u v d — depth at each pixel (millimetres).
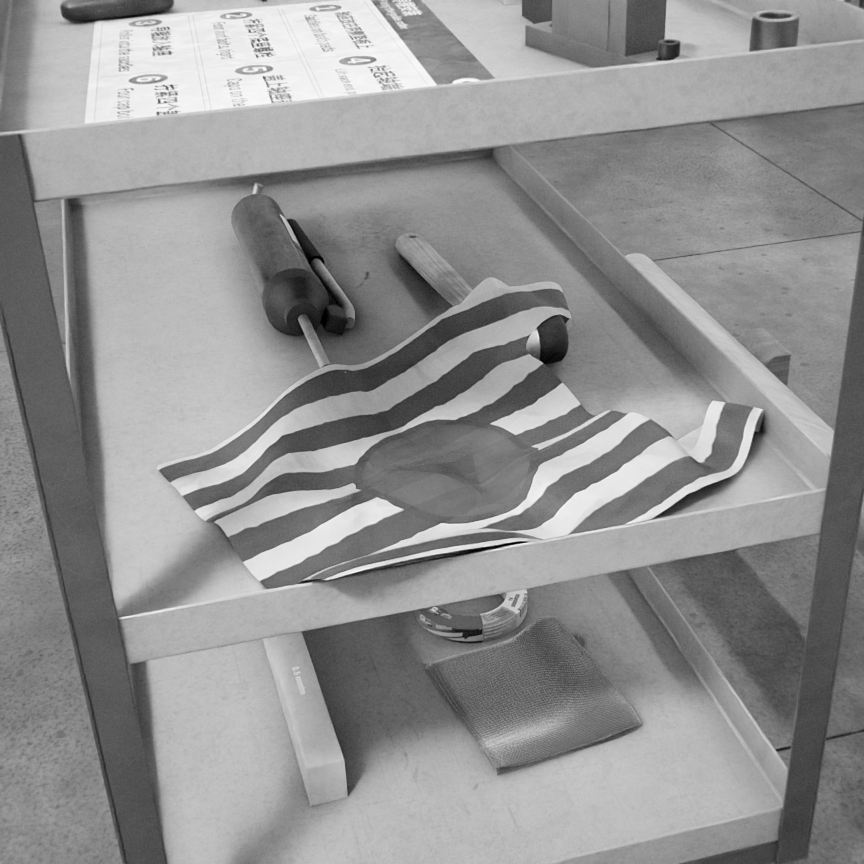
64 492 761
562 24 868
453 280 1271
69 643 1597
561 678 1254
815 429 1581
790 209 2771
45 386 726
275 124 690
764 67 745
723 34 920
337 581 846
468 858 1083
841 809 1319
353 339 1230
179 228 1501
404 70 866
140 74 883
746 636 1560
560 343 1145
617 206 2825
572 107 728
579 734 1188
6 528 1823
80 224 1524
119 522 974
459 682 1265
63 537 776
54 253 2712
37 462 748
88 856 1303
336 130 700
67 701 1505
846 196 2825
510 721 1215
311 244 1394
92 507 771
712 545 912
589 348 1195
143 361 1207
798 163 3023
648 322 1238
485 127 721
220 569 918
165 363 1201
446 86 704
